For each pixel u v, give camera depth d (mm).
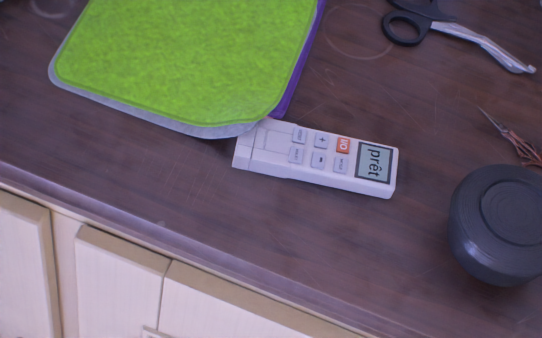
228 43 921
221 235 816
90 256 891
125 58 888
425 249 847
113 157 837
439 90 950
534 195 822
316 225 839
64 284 1024
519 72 978
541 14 1036
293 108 904
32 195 819
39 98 856
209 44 916
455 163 904
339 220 846
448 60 974
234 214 829
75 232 915
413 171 890
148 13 922
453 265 843
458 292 829
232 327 908
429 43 982
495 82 970
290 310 878
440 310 816
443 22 996
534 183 830
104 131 850
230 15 941
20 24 897
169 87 879
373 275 823
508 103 958
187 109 870
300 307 878
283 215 838
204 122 862
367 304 806
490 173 828
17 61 873
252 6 952
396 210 863
